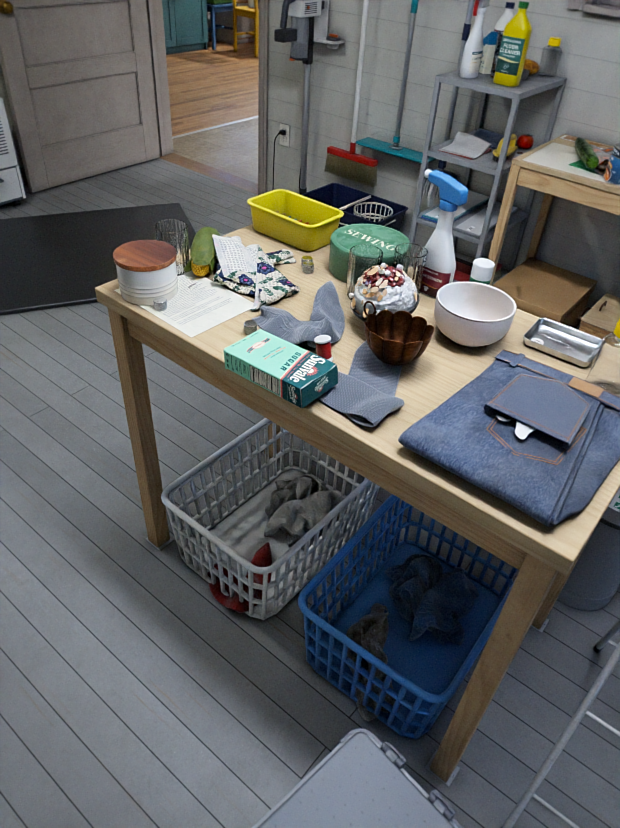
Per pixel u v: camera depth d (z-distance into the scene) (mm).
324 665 1495
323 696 1441
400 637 1564
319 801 929
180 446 2060
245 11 6874
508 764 1346
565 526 829
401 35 2769
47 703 1390
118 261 1155
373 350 1052
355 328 1180
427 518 1880
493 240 2419
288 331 1144
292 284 1253
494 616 1344
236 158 4310
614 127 2402
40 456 1986
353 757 981
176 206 3547
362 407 967
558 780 1325
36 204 3519
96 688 1424
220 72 6370
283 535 1793
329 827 903
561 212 2691
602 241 2637
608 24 2256
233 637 1544
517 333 1201
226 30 7603
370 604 1633
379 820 913
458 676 1234
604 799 1299
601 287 2733
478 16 2180
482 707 1089
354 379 1042
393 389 1035
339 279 1322
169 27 6746
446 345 1153
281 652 1520
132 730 1357
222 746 1343
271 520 1765
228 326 1161
